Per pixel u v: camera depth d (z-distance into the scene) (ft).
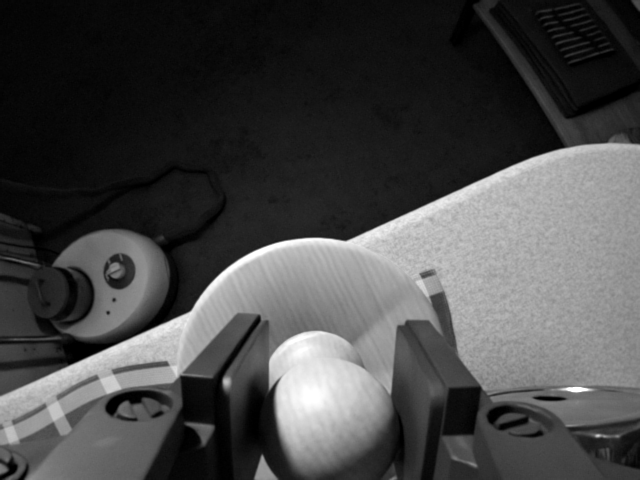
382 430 0.227
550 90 3.257
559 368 0.789
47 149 3.968
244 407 0.222
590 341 0.799
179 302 3.674
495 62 4.141
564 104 3.182
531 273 0.827
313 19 4.230
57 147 3.970
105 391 0.777
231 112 4.016
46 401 0.771
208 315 0.410
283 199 3.848
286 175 3.891
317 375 0.245
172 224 3.807
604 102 3.258
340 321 0.421
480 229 0.844
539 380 0.785
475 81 4.090
